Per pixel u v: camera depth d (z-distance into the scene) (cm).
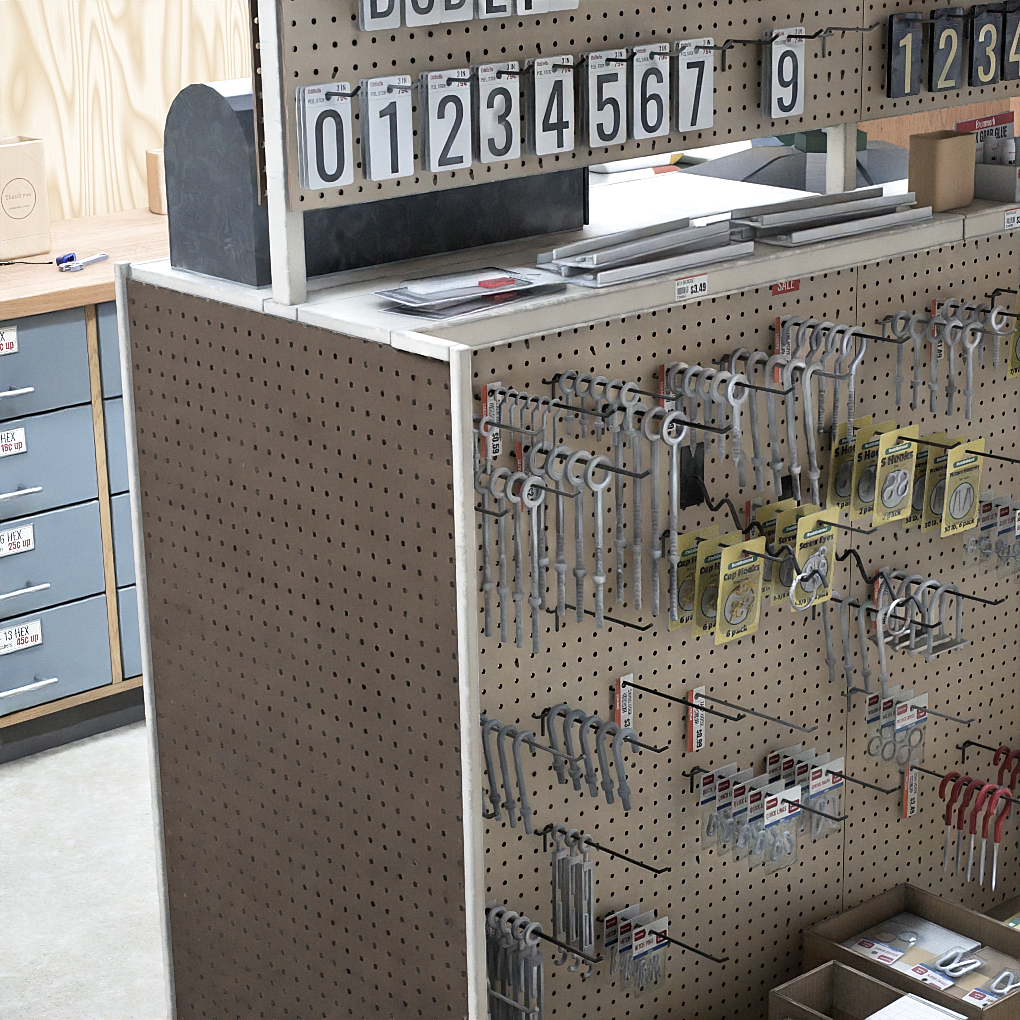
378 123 244.1
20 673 440.8
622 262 262.3
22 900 392.8
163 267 268.8
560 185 281.8
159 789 289.0
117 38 494.2
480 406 267.1
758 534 296.1
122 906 390.0
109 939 378.9
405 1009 258.4
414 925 253.6
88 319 435.0
